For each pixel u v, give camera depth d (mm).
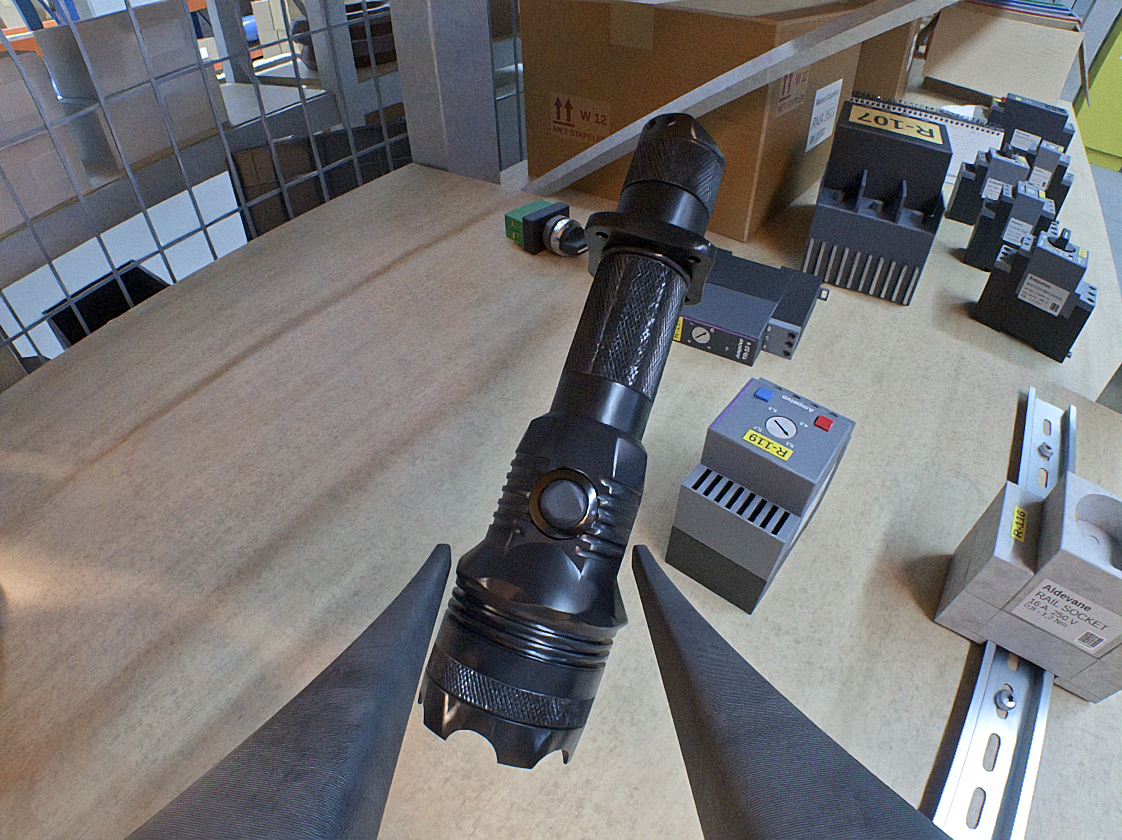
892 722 206
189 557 270
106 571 263
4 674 219
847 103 528
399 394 350
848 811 60
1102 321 503
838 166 499
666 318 150
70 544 274
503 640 128
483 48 556
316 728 76
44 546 272
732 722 79
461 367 366
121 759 198
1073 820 169
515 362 368
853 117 491
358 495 297
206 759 202
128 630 240
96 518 287
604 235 153
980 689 204
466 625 134
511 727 122
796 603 247
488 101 598
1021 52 971
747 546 220
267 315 418
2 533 278
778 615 244
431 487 299
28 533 278
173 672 227
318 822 60
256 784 63
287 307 424
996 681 211
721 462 224
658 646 115
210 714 215
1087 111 2909
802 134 595
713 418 329
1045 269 424
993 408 329
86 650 232
